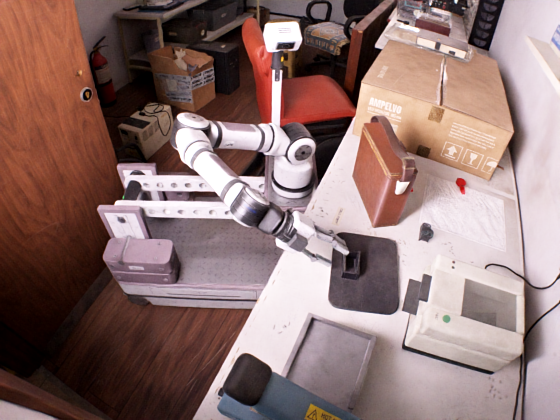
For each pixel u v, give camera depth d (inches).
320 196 42.85
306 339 27.41
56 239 47.98
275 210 29.73
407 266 36.10
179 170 88.21
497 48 78.12
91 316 58.86
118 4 101.87
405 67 50.89
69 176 47.36
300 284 34.22
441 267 29.06
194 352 56.23
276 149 44.40
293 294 33.41
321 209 41.35
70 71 40.78
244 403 17.40
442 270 28.98
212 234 62.21
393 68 50.17
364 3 114.28
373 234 39.01
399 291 33.95
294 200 50.70
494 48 81.69
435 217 41.18
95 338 55.91
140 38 119.76
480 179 46.89
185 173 63.96
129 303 61.67
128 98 114.37
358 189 43.55
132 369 52.87
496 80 52.02
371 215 39.71
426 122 45.54
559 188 33.22
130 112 107.72
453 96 45.01
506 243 38.65
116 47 110.22
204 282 55.30
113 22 103.63
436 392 26.61
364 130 39.54
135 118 87.56
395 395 26.61
